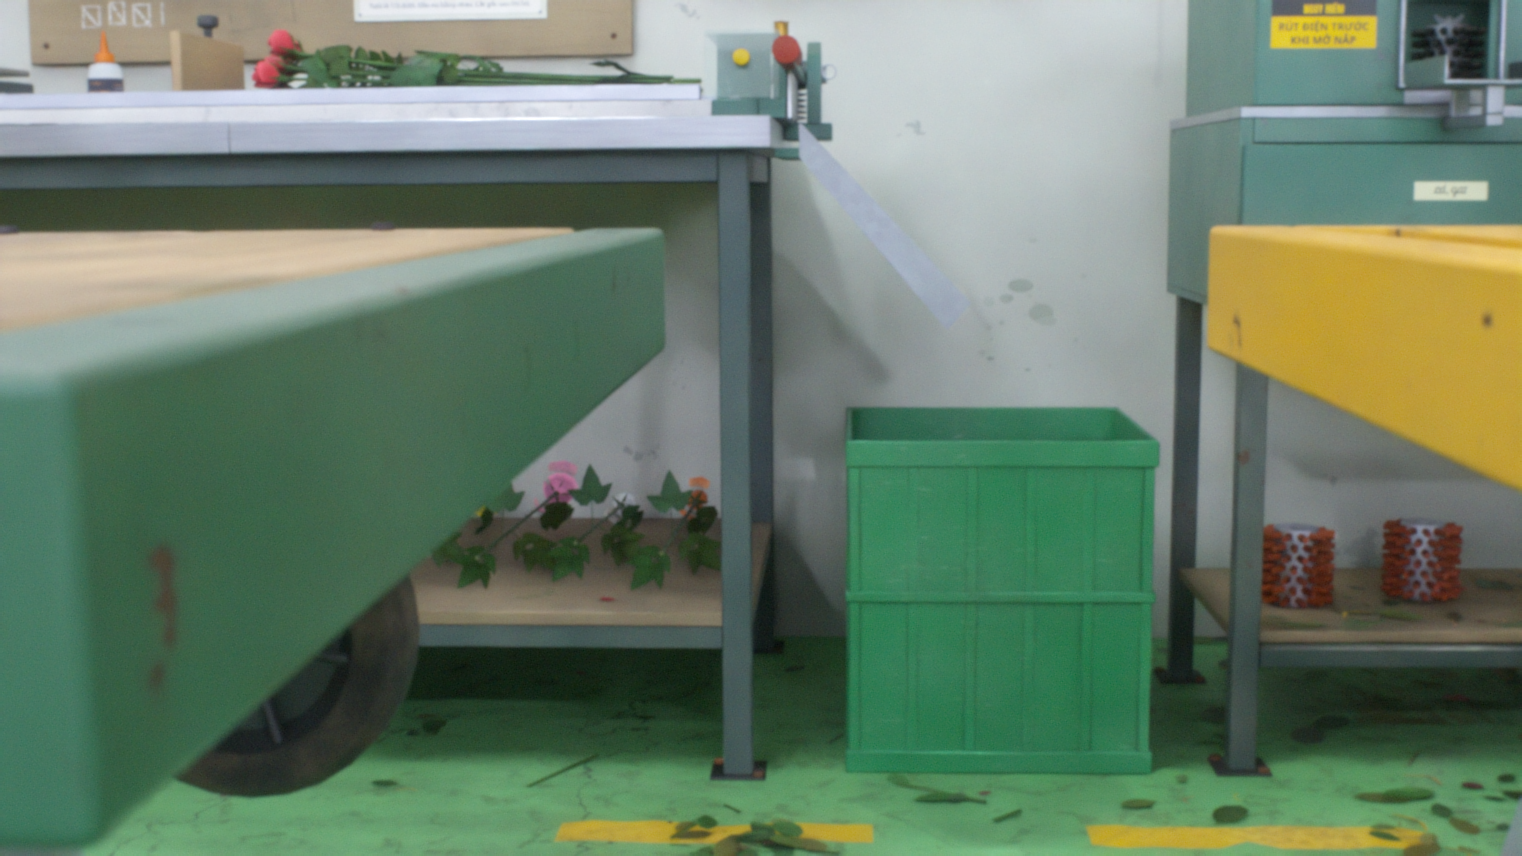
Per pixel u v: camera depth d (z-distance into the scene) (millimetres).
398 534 288
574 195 2996
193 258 424
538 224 3006
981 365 2999
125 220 3041
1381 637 2348
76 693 170
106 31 2975
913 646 2332
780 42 2133
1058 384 2997
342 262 392
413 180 2268
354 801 2256
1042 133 2943
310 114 2322
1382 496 2994
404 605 650
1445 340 412
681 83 2459
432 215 3013
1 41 3010
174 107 2330
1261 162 2213
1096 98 2931
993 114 2943
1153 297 2970
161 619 188
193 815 2205
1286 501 3004
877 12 2931
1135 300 2972
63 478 168
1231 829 2133
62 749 171
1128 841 2098
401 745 2484
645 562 2438
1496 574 2682
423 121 2212
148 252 469
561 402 451
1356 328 486
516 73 2490
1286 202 2218
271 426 225
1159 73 2921
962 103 2943
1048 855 2059
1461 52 2400
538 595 2428
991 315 2987
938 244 2976
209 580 203
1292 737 2476
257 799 2263
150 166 2283
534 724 2579
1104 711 2333
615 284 554
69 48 2982
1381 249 465
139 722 182
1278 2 2215
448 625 2344
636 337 609
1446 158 2201
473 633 2343
